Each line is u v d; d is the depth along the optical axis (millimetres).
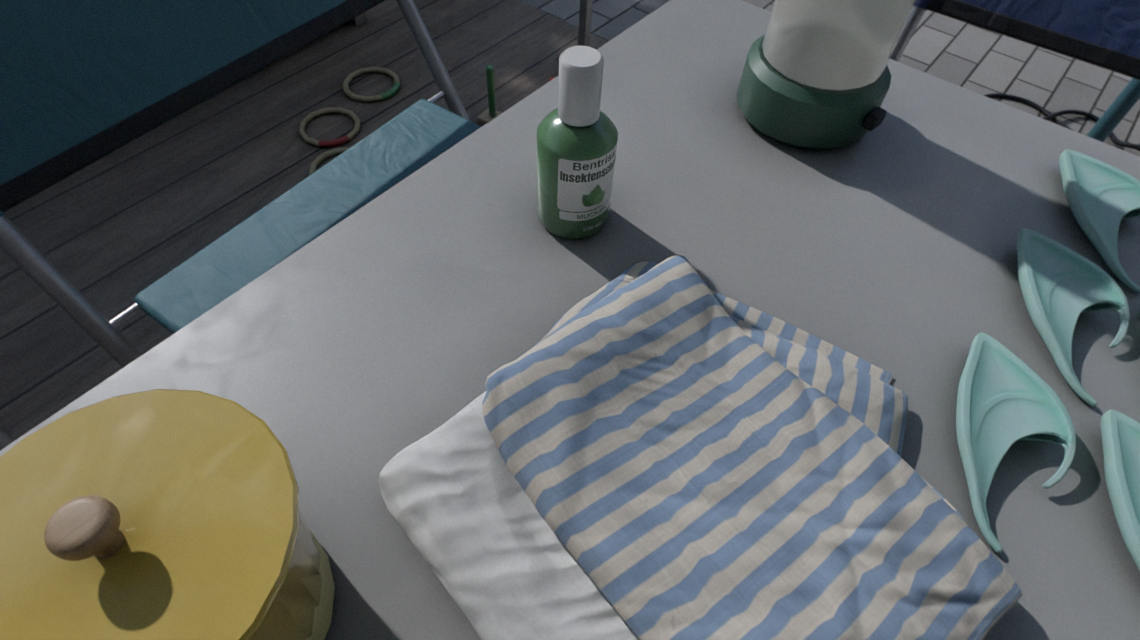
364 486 309
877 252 410
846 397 326
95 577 192
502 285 385
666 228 417
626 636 252
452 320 368
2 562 194
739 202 434
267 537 201
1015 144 480
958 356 364
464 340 361
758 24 569
